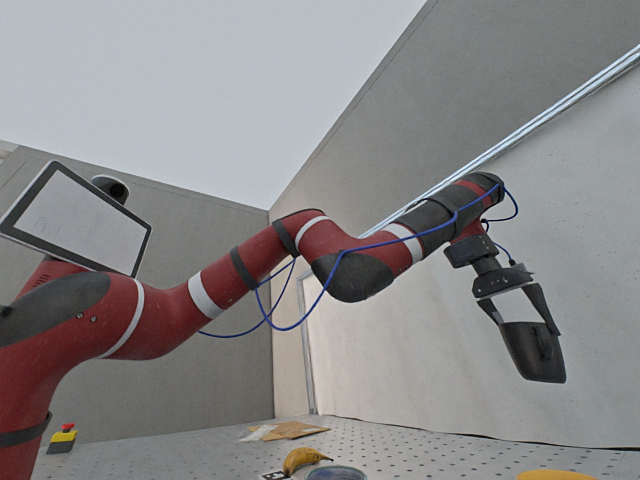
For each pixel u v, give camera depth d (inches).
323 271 15.47
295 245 18.82
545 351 14.57
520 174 29.13
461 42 45.17
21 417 9.89
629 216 20.46
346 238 16.31
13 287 62.04
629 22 24.59
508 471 17.26
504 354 26.42
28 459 10.10
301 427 37.47
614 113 22.66
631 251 19.84
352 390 45.12
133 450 30.17
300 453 23.11
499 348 27.02
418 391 33.45
